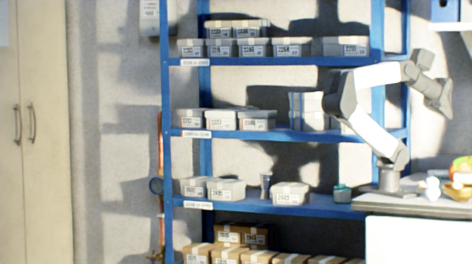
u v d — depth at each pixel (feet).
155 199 12.694
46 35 12.724
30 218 12.549
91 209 13.200
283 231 11.854
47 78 12.768
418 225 8.965
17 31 12.237
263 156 11.889
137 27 12.580
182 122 11.398
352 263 10.592
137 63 12.631
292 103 10.803
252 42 10.825
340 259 10.790
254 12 11.767
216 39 11.054
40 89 12.649
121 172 12.910
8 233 12.184
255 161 11.947
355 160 11.326
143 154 12.718
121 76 12.768
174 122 12.448
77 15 13.013
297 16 11.505
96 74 12.955
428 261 8.951
